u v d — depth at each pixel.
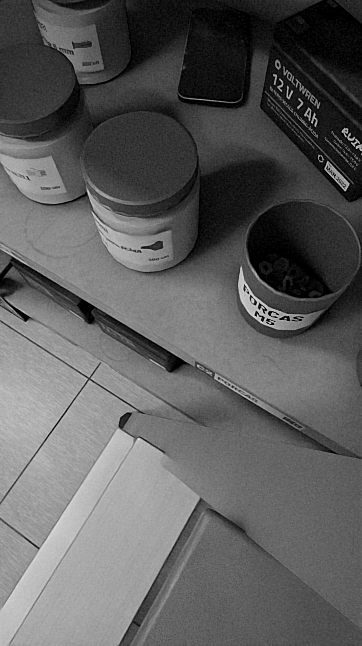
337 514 0.143
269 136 0.461
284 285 0.380
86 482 0.610
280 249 0.381
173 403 0.745
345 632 0.173
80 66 0.466
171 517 0.390
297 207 0.327
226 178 0.444
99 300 0.400
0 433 0.851
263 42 0.509
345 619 0.175
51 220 0.431
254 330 0.387
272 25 0.519
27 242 0.422
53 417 0.860
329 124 0.394
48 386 0.882
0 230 0.428
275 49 0.403
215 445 0.294
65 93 0.348
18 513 0.801
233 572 0.181
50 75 0.355
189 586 0.180
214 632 0.174
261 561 0.183
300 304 0.300
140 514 0.392
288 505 0.172
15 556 0.776
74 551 0.383
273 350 0.380
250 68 0.496
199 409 0.741
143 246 0.359
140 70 0.498
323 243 0.350
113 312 0.408
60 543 0.584
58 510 0.801
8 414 0.864
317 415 0.360
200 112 0.475
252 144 0.458
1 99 0.347
